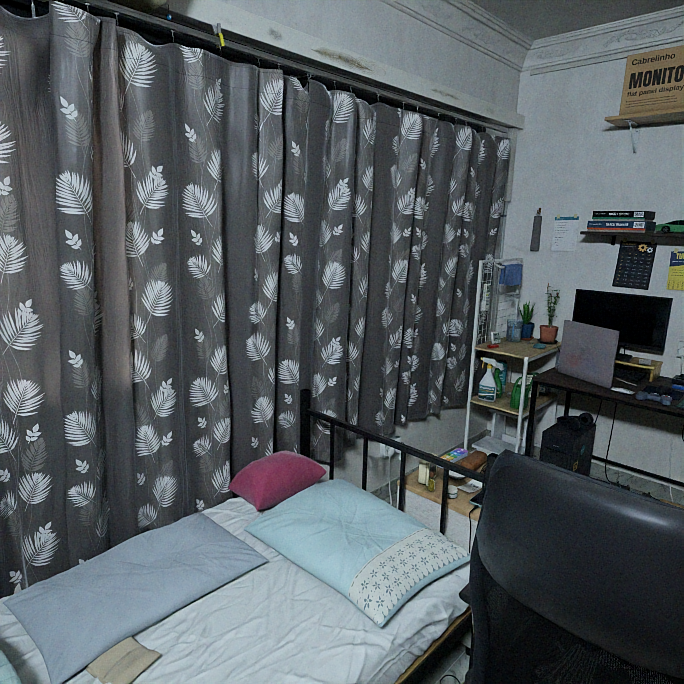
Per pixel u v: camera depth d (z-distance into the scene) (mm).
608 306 3016
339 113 2105
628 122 2811
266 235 1941
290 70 2000
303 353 2192
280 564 1630
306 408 2217
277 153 1883
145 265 1638
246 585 1534
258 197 1919
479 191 3026
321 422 2411
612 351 2672
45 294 1432
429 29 2581
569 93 3123
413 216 2625
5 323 1399
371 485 2893
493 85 3097
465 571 1639
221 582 1496
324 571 1492
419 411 2999
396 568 1471
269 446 2138
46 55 1340
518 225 3454
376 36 2323
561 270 3304
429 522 1936
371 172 2297
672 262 2885
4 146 1293
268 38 1853
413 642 1424
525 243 3439
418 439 3172
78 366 1512
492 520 868
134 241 1616
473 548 939
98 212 1537
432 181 2699
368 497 1801
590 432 3107
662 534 677
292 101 1907
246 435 2081
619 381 2848
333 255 2236
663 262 2915
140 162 1560
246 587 1524
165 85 1558
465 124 2930
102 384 1666
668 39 2746
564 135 3176
